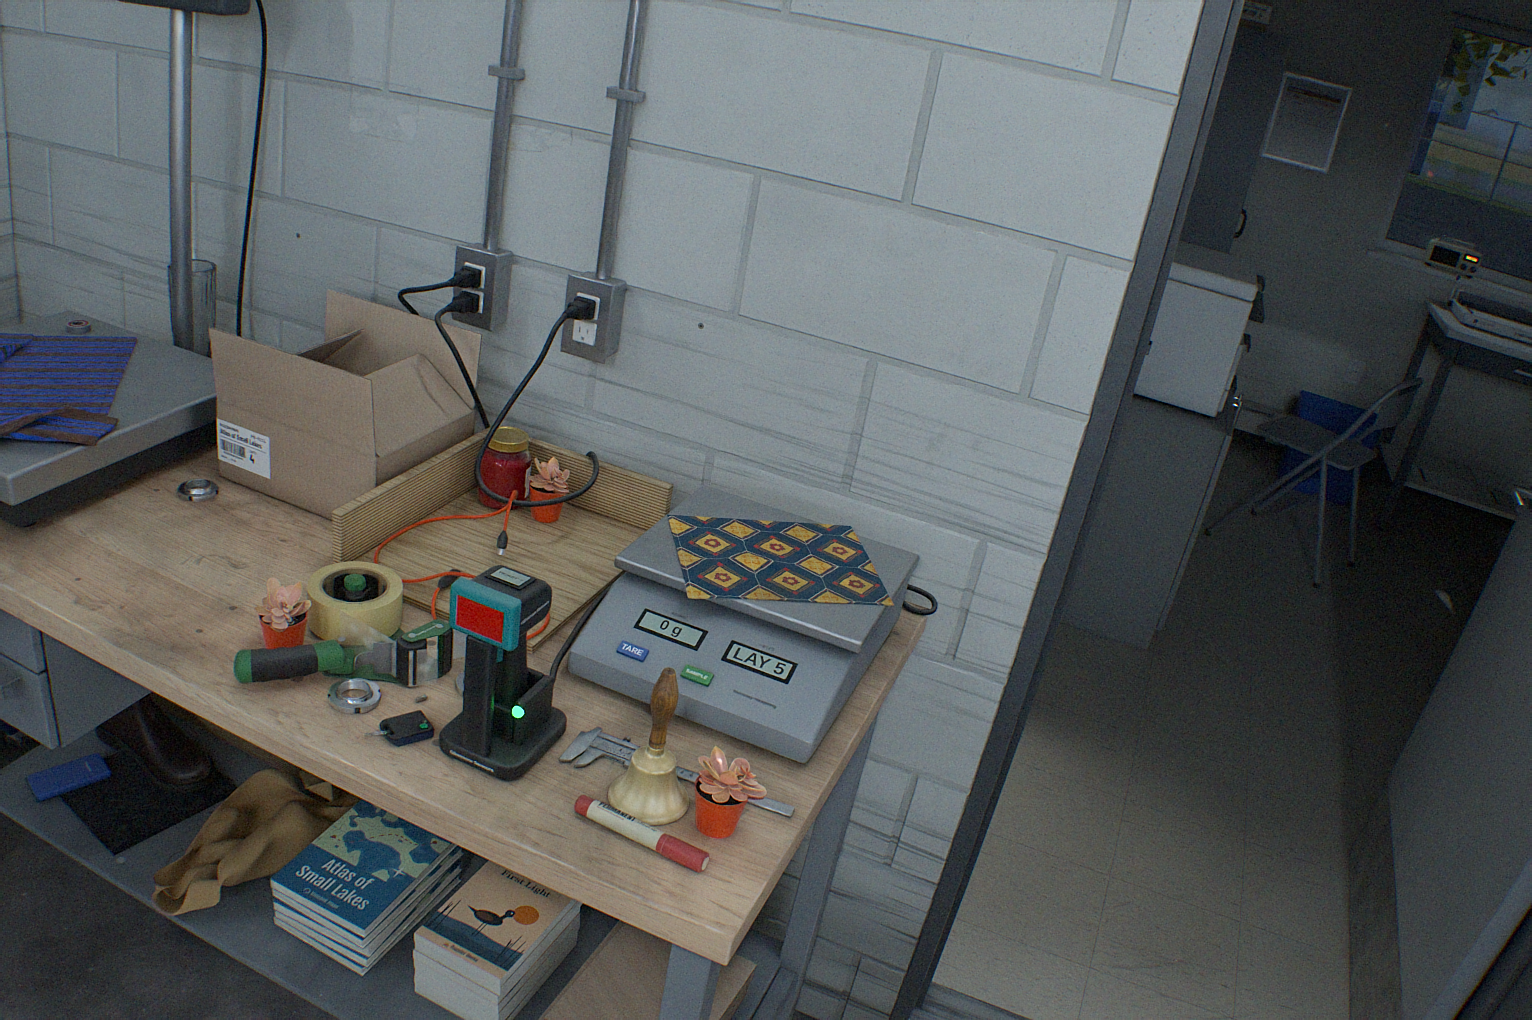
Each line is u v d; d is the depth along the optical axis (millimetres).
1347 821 2789
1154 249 1346
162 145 1883
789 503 1665
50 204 2052
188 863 1812
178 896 1740
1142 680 3269
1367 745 3125
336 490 1542
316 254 1835
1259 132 3971
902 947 1890
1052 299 1422
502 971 1602
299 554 1477
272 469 1577
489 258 1649
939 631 1647
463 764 1173
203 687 1204
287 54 1715
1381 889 2292
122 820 1879
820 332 1553
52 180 2022
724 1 1438
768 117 1470
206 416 1612
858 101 1418
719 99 1486
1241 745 3039
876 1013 1970
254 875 1797
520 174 1637
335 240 1809
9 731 2230
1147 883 2490
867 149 1437
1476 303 4458
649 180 1565
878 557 1477
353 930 1670
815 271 1524
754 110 1473
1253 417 5236
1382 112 4600
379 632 1327
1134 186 1329
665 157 1545
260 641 1297
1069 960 2251
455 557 1513
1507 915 1666
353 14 1645
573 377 1729
